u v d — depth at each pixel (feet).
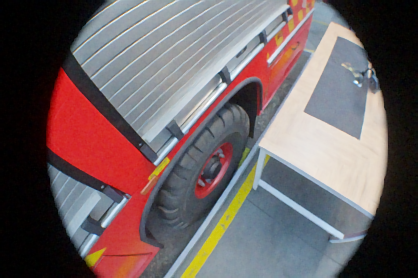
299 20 4.137
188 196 3.461
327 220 3.551
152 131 1.732
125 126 1.415
